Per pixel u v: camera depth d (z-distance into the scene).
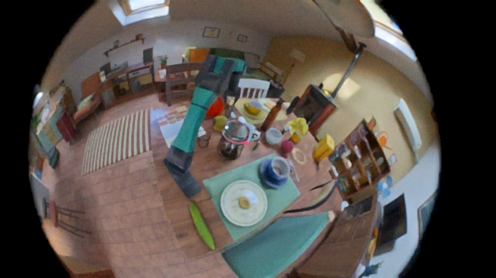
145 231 0.765
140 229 0.753
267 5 0.637
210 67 0.309
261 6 0.697
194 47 1.666
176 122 0.610
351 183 1.541
